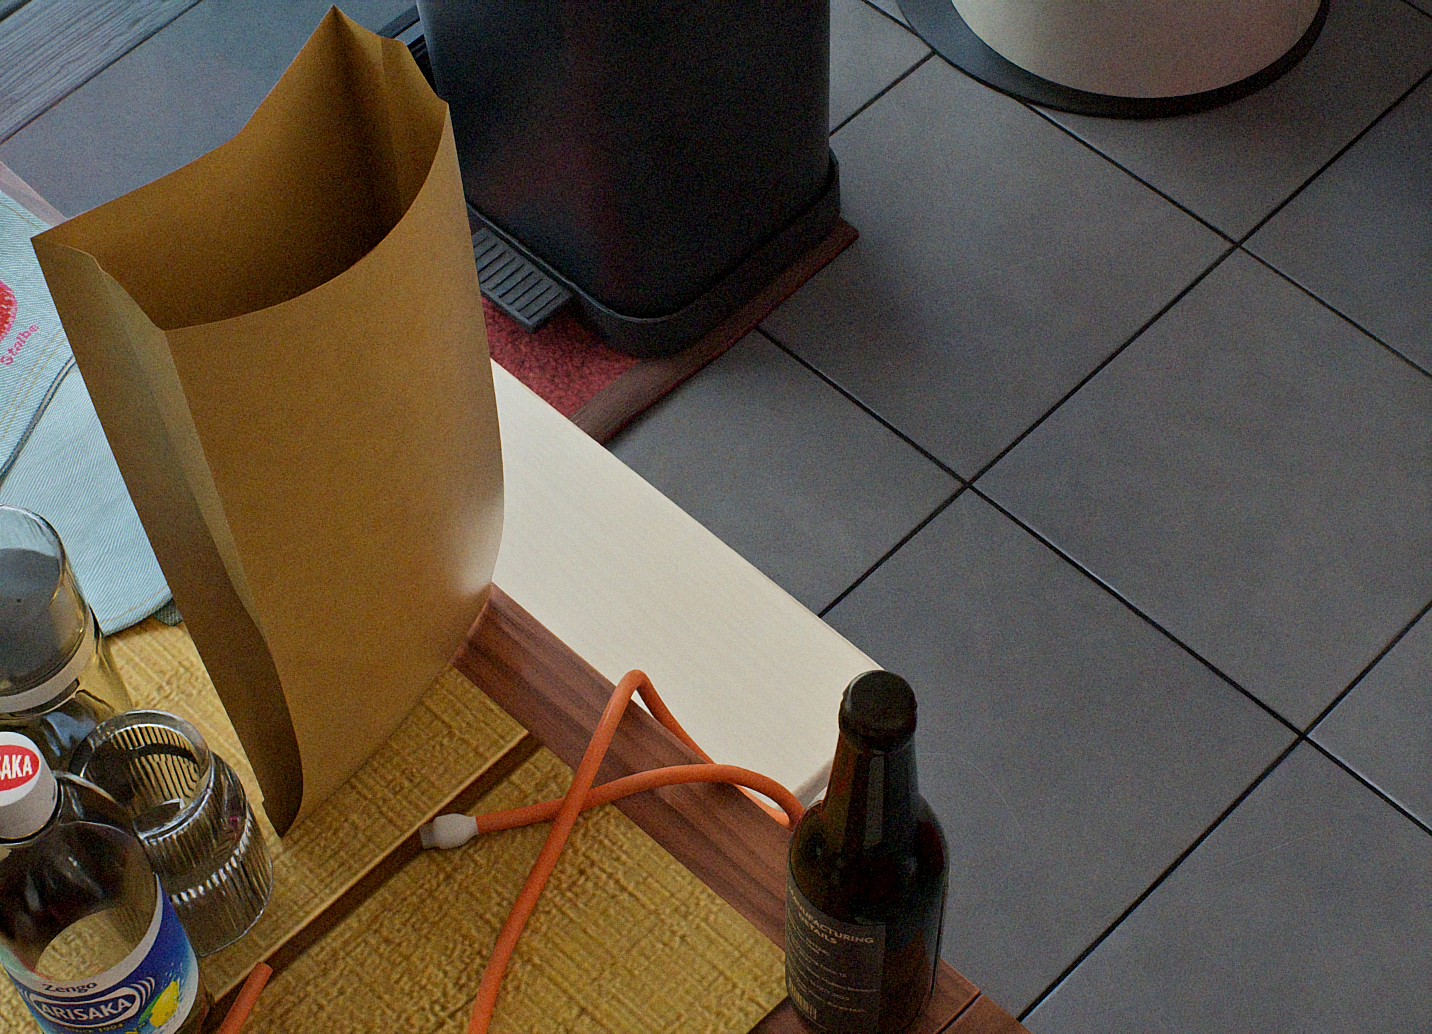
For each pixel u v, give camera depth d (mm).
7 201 1421
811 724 1608
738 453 2276
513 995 1176
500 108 2194
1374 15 2514
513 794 1231
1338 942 2001
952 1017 1162
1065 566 2197
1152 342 2315
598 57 2032
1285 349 2304
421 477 1081
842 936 1063
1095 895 2036
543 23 2041
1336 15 2516
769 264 2335
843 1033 1131
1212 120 2450
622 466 1717
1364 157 2417
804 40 2173
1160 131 2446
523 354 2335
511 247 2335
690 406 2304
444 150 1005
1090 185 2415
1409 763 2080
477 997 1169
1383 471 2230
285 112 1011
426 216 998
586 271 2276
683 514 1695
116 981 1067
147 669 1278
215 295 1030
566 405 2300
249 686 1163
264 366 980
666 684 1628
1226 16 2373
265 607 1075
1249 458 2244
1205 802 2073
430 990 1180
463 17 2135
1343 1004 1973
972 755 2107
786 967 1137
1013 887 2043
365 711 1165
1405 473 2228
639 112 2083
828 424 2287
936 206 2411
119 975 1066
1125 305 2339
